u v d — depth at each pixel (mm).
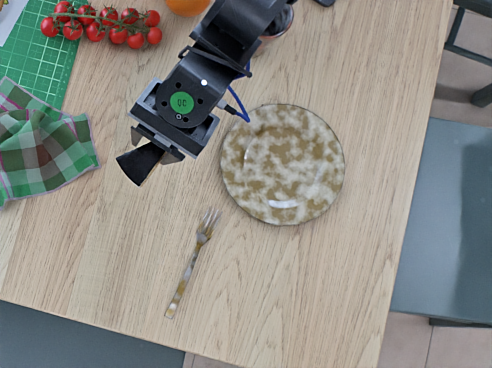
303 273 1071
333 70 1114
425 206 1391
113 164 1094
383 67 1115
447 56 1905
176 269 1072
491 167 1402
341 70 1114
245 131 1087
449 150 1407
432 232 1384
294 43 1120
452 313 1363
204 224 1081
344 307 1063
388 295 1066
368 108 1106
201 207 1085
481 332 1805
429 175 1400
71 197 1087
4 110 1102
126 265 1073
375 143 1098
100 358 1353
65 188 1089
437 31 1122
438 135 1411
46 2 1127
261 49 1071
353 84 1111
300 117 1089
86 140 1098
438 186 1397
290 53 1118
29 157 1069
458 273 1373
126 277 1070
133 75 1114
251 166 1089
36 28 1121
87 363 1352
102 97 1109
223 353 1055
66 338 1358
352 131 1101
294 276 1070
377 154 1095
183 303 1065
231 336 1058
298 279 1069
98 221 1082
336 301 1065
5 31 1120
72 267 1073
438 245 1381
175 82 700
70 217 1083
